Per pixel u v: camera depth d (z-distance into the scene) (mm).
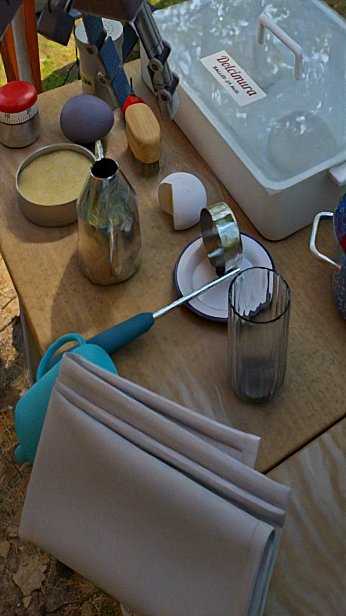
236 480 619
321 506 705
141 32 757
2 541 1573
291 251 947
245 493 610
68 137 1066
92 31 799
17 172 991
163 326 853
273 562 600
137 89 1198
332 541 681
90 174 863
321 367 820
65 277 902
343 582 655
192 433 647
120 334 813
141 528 620
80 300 877
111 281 891
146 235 959
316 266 930
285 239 962
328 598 645
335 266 847
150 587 605
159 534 613
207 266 919
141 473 621
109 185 857
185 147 1094
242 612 571
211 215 877
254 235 966
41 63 2920
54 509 653
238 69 1094
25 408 709
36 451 698
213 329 853
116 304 875
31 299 876
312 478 725
